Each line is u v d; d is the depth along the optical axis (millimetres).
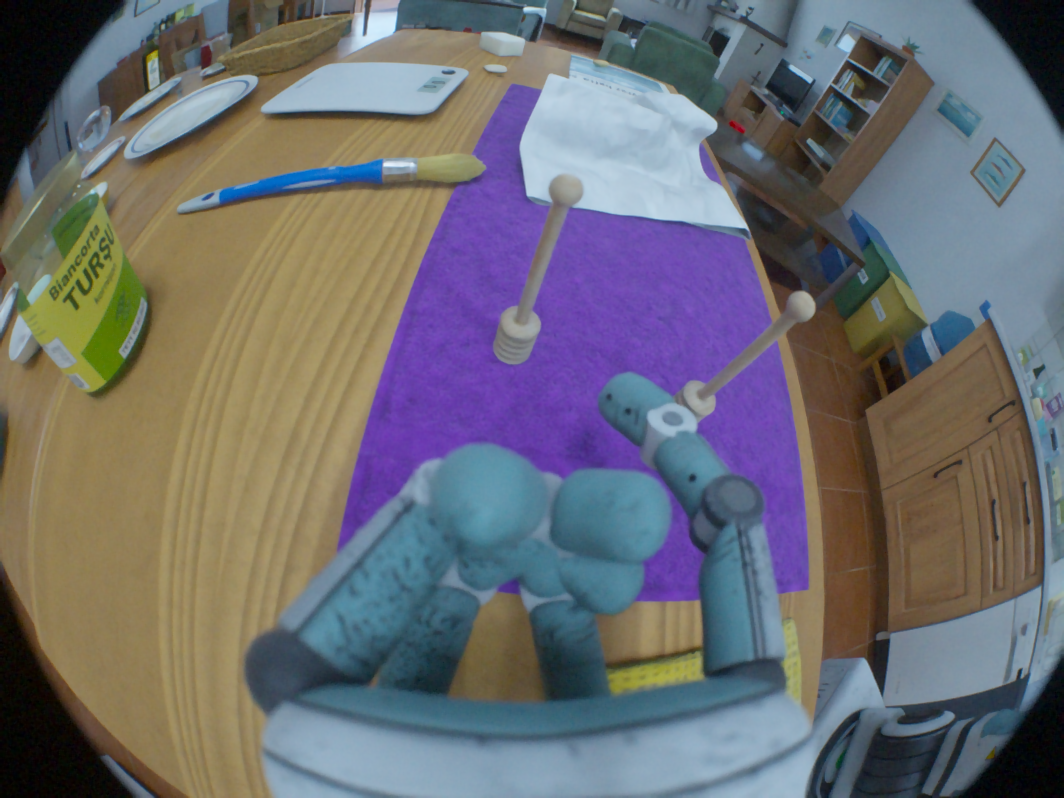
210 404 159
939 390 956
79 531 88
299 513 153
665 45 1440
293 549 145
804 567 201
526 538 86
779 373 270
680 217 315
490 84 404
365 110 294
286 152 262
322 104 283
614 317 248
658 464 117
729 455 223
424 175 257
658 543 76
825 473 1255
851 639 953
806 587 194
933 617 699
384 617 53
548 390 212
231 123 304
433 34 517
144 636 87
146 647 85
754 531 86
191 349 167
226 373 169
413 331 207
